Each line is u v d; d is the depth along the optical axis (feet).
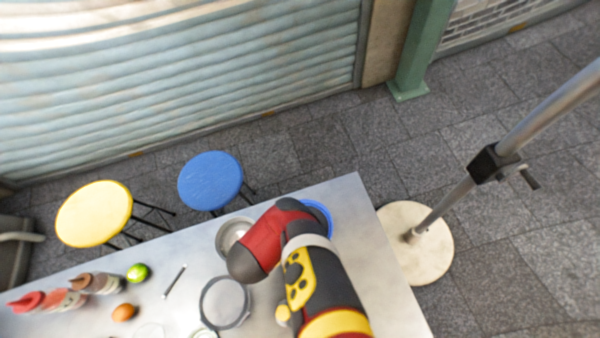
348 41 6.725
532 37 8.207
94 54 5.320
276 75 6.911
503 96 7.586
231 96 7.052
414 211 6.328
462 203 6.594
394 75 7.980
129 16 4.930
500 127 7.254
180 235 3.475
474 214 6.480
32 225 7.148
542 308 5.758
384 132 7.460
